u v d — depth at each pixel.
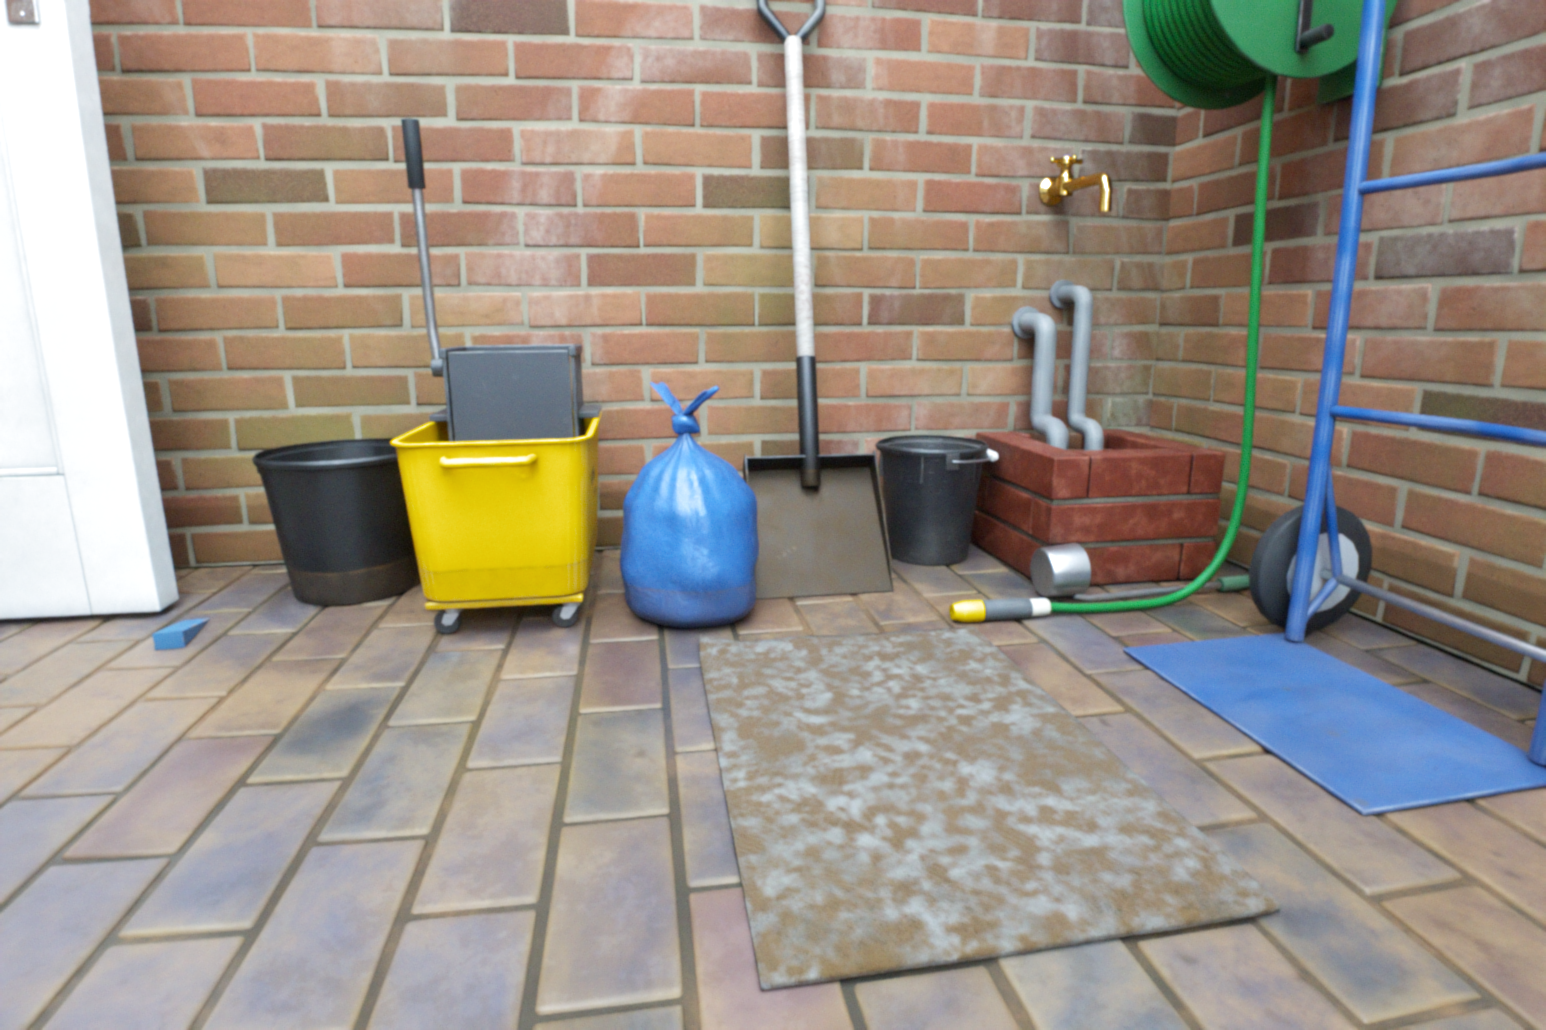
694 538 1.181
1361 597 1.275
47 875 0.666
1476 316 1.070
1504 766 0.814
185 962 0.578
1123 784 0.796
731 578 1.199
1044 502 1.405
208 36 1.355
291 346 1.489
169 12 1.338
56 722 0.933
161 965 0.575
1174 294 1.706
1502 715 0.940
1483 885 0.657
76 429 1.190
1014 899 0.637
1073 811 0.758
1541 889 0.643
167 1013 0.533
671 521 1.185
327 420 1.528
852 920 0.616
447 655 1.139
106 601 1.252
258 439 1.514
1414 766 0.820
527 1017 0.543
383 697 1.007
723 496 1.211
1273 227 1.425
